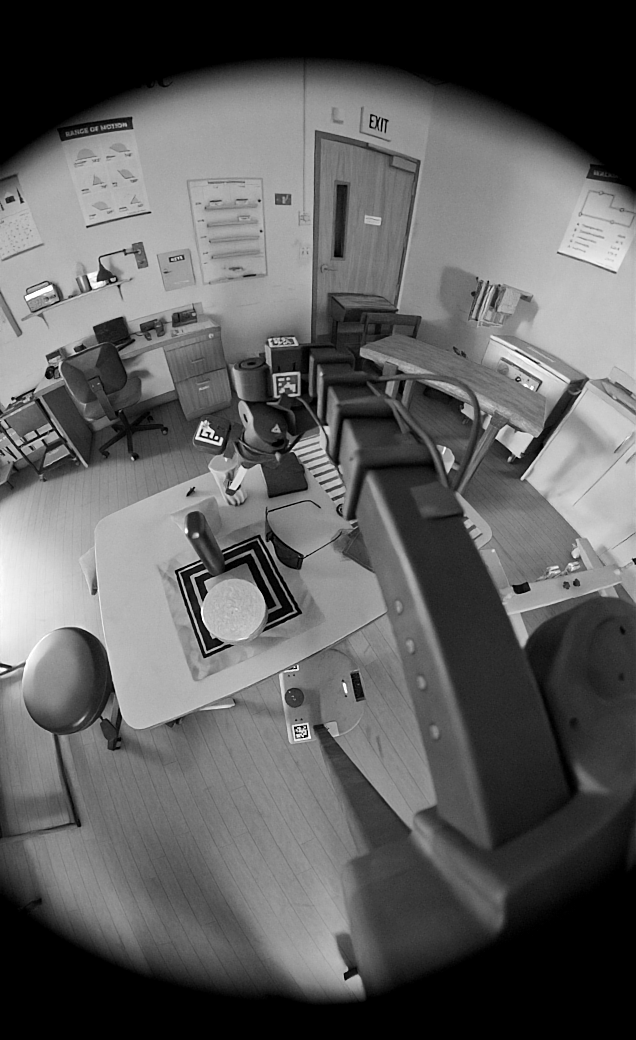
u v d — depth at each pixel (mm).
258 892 574
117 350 1311
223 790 813
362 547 596
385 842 115
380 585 155
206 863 631
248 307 2014
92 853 580
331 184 1343
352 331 2647
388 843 113
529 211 1006
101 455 1933
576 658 90
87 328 1494
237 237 1483
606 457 1135
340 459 212
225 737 939
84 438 1916
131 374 1971
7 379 1370
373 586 548
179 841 672
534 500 1683
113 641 468
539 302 1366
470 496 1680
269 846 689
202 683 437
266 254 1676
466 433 2099
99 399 1410
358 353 2019
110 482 1748
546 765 66
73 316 1370
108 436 2083
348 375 217
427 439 153
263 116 819
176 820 722
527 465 1908
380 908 50
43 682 588
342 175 1297
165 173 939
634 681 80
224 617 467
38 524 1536
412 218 1748
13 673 971
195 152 897
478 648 96
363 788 217
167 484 1720
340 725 852
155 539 607
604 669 87
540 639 118
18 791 656
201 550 461
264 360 279
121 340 1575
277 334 2348
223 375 1917
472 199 1249
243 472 438
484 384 1112
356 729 965
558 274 1130
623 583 1251
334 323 2247
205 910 513
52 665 621
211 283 1662
